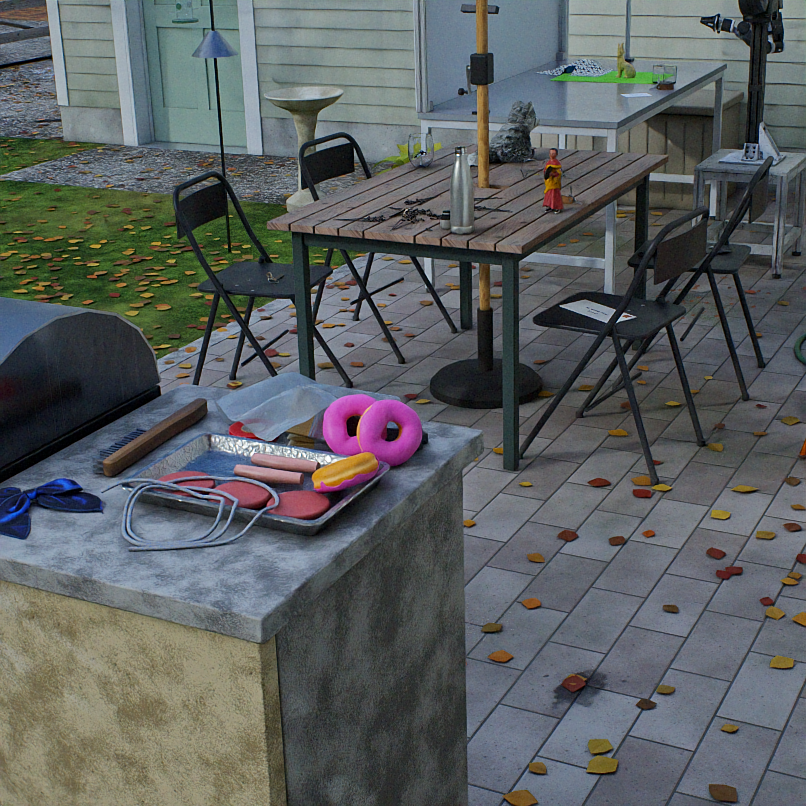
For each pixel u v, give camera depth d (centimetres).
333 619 198.9
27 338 222.1
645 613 356.5
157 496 207.4
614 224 579.5
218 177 498.9
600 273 647.2
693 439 461.1
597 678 329.0
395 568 214.8
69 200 825.1
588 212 472.4
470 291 571.3
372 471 206.4
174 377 532.2
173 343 571.0
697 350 543.3
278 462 218.1
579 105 602.6
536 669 333.5
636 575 375.4
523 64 699.7
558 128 575.2
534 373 508.1
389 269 664.2
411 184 490.0
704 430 468.0
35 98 1201.1
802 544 389.3
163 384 525.4
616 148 568.9
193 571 189.5
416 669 227.0
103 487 216.2
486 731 310.4
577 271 651.1
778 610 354.6
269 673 184.8
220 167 898.8
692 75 673.7
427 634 229.0
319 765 201.1
